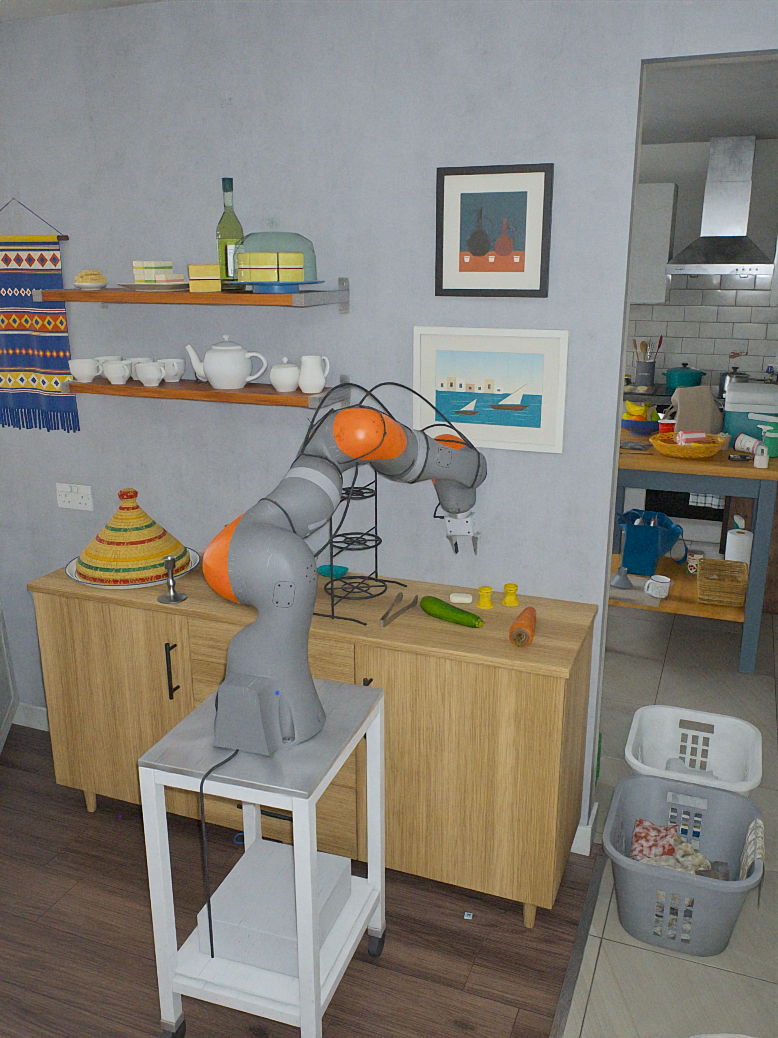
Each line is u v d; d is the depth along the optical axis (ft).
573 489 7.929
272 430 8.889
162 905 6.240
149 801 6.017
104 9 8.362
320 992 6.129
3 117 9.076
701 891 7.233
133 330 9.178
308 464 6.476
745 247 17.330
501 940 7.716
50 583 8.668
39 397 9.835
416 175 7.708
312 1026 6.096
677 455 12.387
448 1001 7.084
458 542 8.471
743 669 12.678
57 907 8.121
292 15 7.736
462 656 7.135
